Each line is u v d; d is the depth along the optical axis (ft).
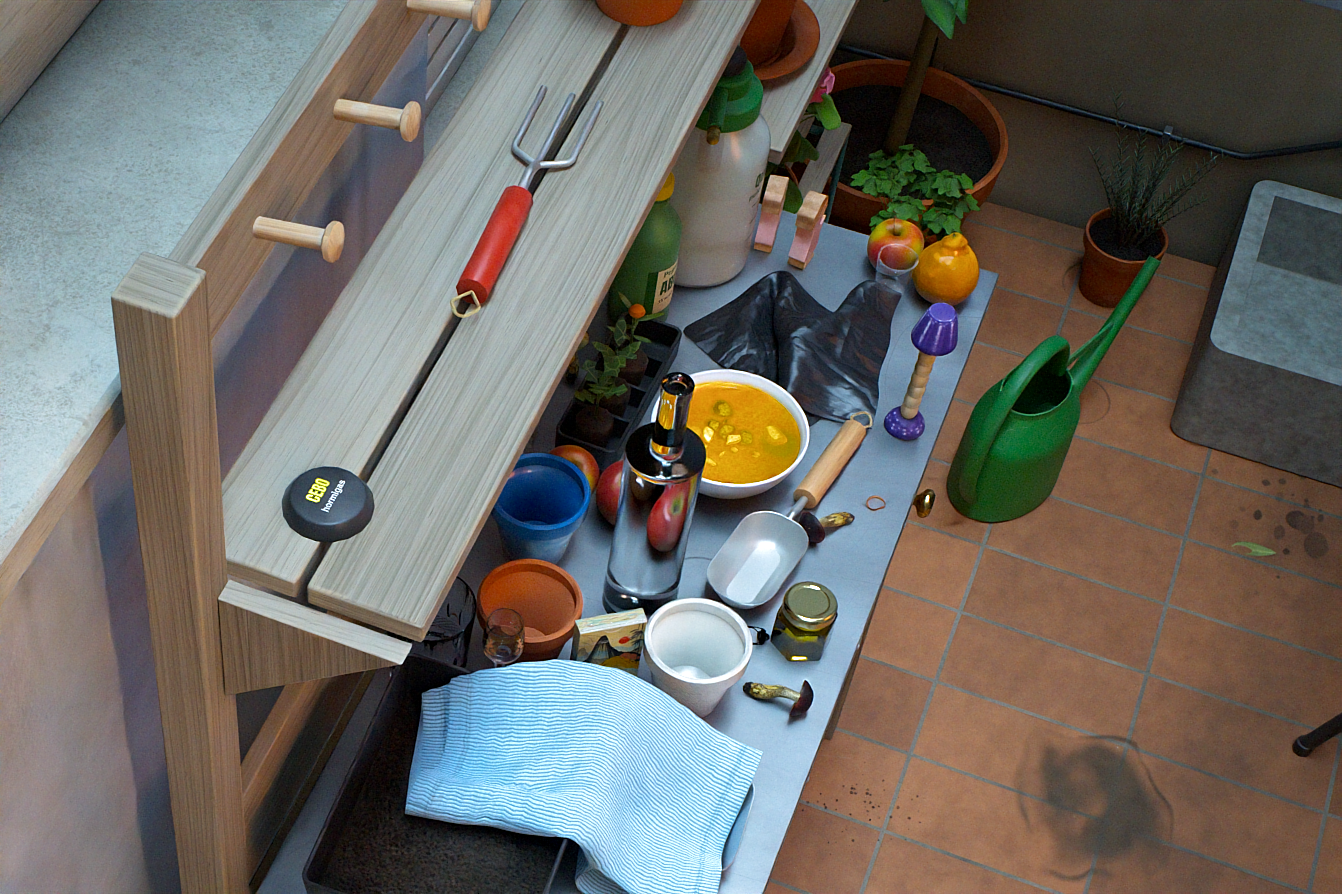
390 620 4.992
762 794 6.583
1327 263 11.546
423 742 6.379
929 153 11.251
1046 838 9.824
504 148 5.915
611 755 6.180
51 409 4.573
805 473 7.335
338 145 5.002
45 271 4.813
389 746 6.378
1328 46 10.748
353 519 5.097
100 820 5.924
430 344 5.482
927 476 11.080
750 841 6.486
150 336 4.319
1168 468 11.126
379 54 5.056
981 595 10.634
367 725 6.718
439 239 5.705
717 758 6.510
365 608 4.999
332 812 6.066
